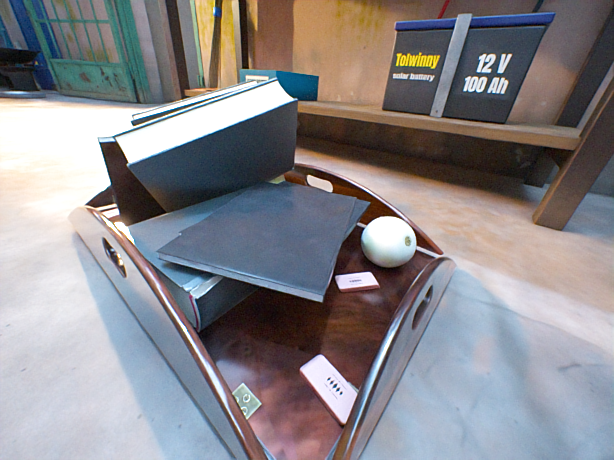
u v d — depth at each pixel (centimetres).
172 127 32.5
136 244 27.9
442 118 67.4
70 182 58.6
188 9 235.4
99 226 27.3
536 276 39.0
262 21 123.6
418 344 27.0
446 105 67.5
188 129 32.8
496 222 55.4
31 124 112.4
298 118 132.6
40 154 75.5
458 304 32.6
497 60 58.6
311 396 20.7
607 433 20.8
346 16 101.5
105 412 19.7
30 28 300.8
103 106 185.9
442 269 29.1
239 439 15.7
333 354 24.1
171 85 245.1
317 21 108.7
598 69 65.3
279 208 34.2
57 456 17.3
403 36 67.2
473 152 94.1
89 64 210.5
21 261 34.0
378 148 114.1
